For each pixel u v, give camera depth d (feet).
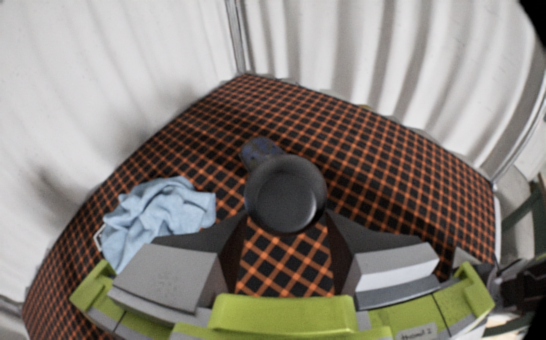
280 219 0.255
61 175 1.064
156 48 1.380
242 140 1.515
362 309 0.165
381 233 0.256
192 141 1.581
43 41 0.482
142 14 1.067
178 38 1.441
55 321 0.583
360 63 1.377
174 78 1.702
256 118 1.668
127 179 1.410
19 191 0.693
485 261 0.594
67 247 1.032
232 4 1.540
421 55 0.949
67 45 0.680
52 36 0.529
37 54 0.487
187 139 1.606
